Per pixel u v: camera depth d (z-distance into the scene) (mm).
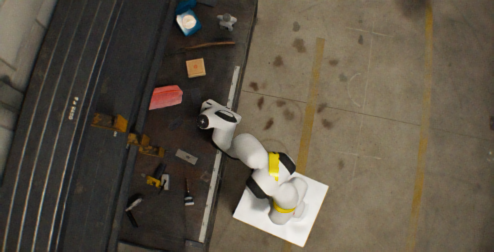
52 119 1035
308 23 3236
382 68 3152
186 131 2130
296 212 2056
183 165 2089
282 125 3040
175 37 2253
